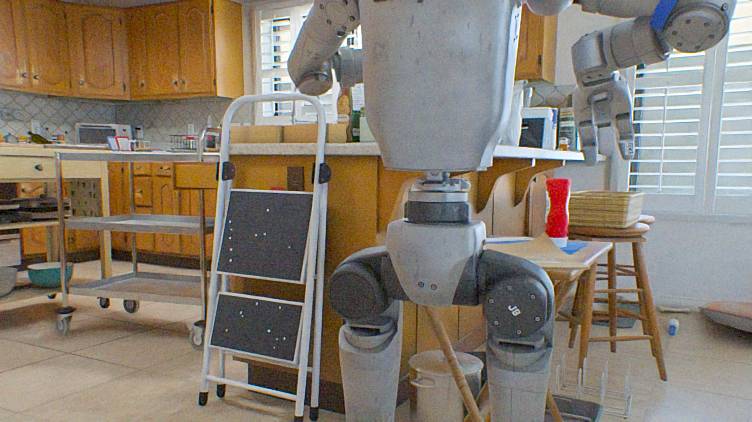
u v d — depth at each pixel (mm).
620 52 785
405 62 779
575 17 3693
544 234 1344
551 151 2528
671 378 2413
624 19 3529
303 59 964
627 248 3662
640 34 758
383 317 943
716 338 2983
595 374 2440
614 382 2355
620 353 2717
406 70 780
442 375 1848
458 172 2127
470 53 753
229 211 2093
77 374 2406
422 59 771
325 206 1933
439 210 810
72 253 4955
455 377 1178
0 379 2367
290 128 2047
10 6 4689
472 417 1168
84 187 3515
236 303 2046
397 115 794
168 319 3231
